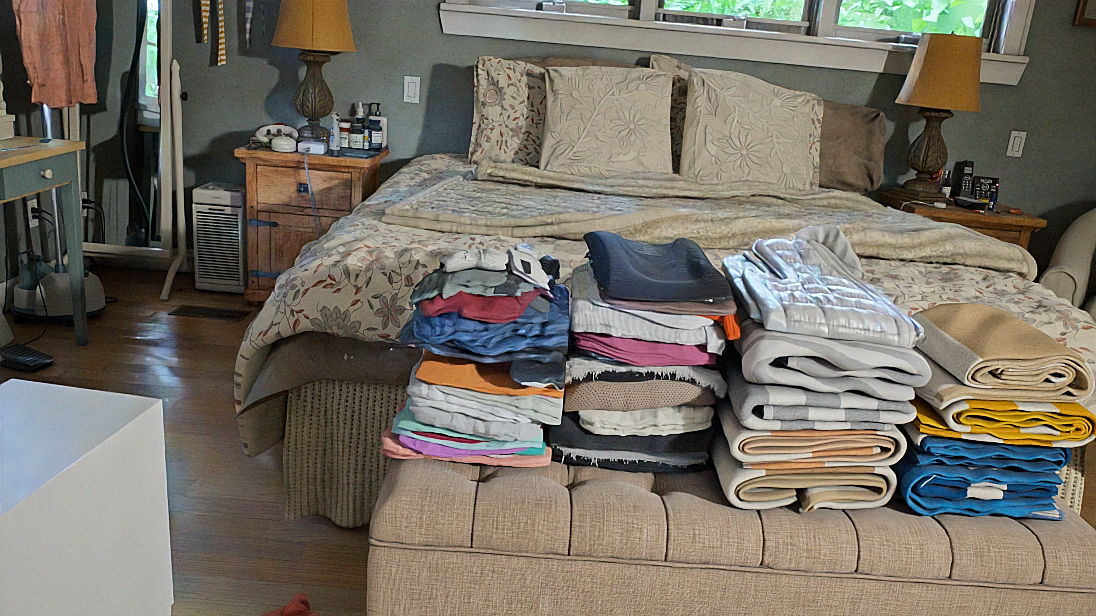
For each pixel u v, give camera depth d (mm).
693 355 1532
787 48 3776
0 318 3075
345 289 1953
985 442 1548
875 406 1486
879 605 1504
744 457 1497
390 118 3919
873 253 2403
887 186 3966
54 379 2862
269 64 3857
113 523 1449
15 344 2971
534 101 3470
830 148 3698
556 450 1622
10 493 1225
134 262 4129
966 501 1553
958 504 1550
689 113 3345
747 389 1506
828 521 1508
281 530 2138
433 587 1487
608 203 2772
